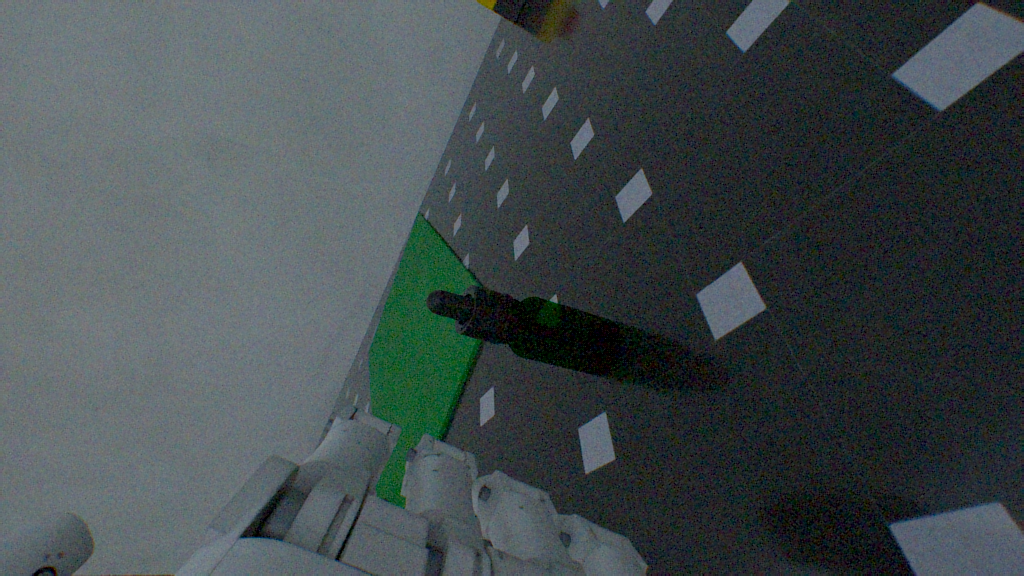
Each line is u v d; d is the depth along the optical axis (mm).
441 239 574
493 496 103
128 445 1133
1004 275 102
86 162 730
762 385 144
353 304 994
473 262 441
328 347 1057
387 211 874
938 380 107
